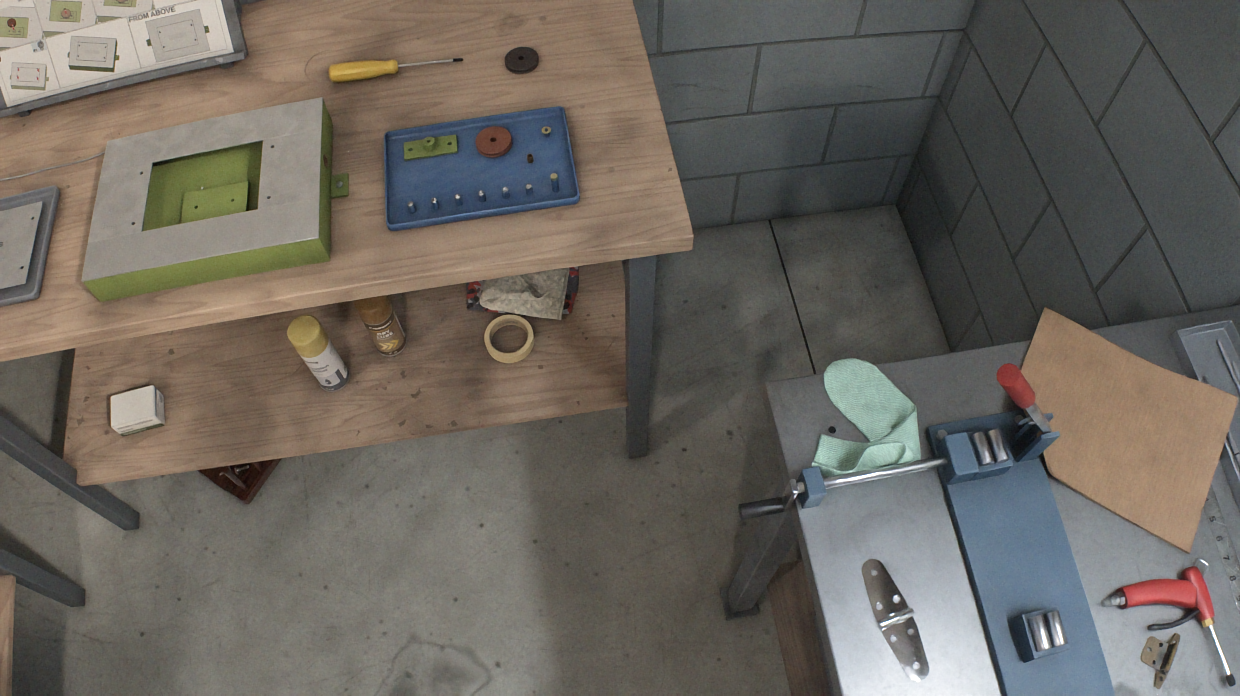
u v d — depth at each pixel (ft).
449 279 3.787
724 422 6.558
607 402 5.621
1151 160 4.011
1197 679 2.802
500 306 5.860
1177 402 3.265
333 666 5.735
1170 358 3.399
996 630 2.878
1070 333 3.436
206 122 3.903
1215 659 2.832
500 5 4.486
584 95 4.183
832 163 6.828
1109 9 4.075
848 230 7.343
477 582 6.016
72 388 5.655
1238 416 3.266
